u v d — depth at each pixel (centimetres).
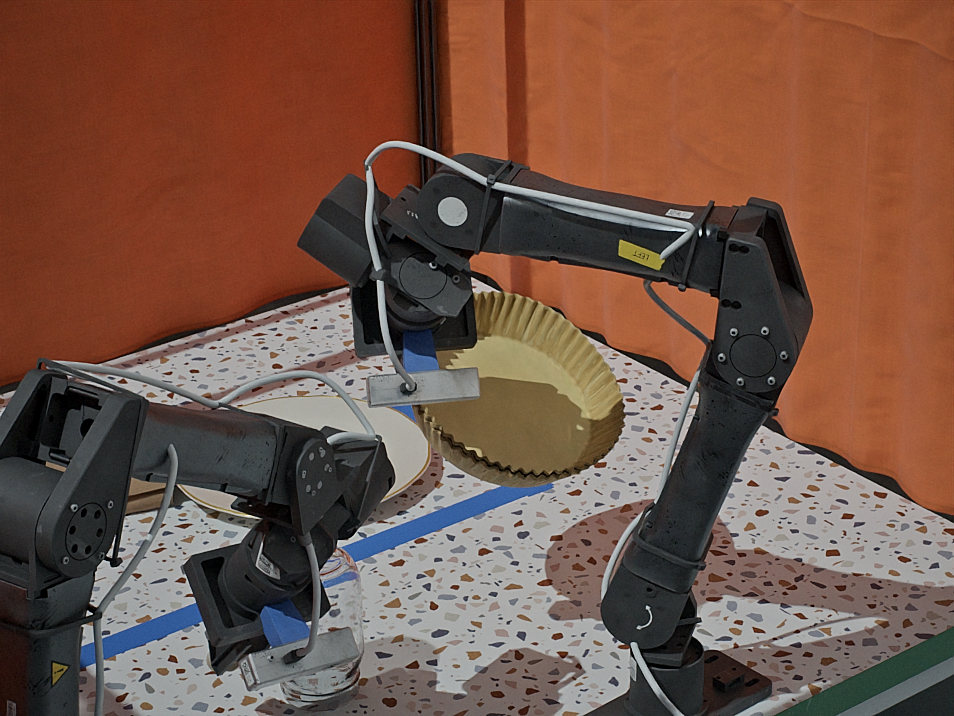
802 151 219.1
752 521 217.2
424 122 267.4
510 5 251.1
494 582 208.1
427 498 222.9
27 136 238.8
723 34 224.8
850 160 215.7
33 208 242.1
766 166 226.5
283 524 165.6
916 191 209.7
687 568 178.1
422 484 225.5
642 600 180.6
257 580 171.1
